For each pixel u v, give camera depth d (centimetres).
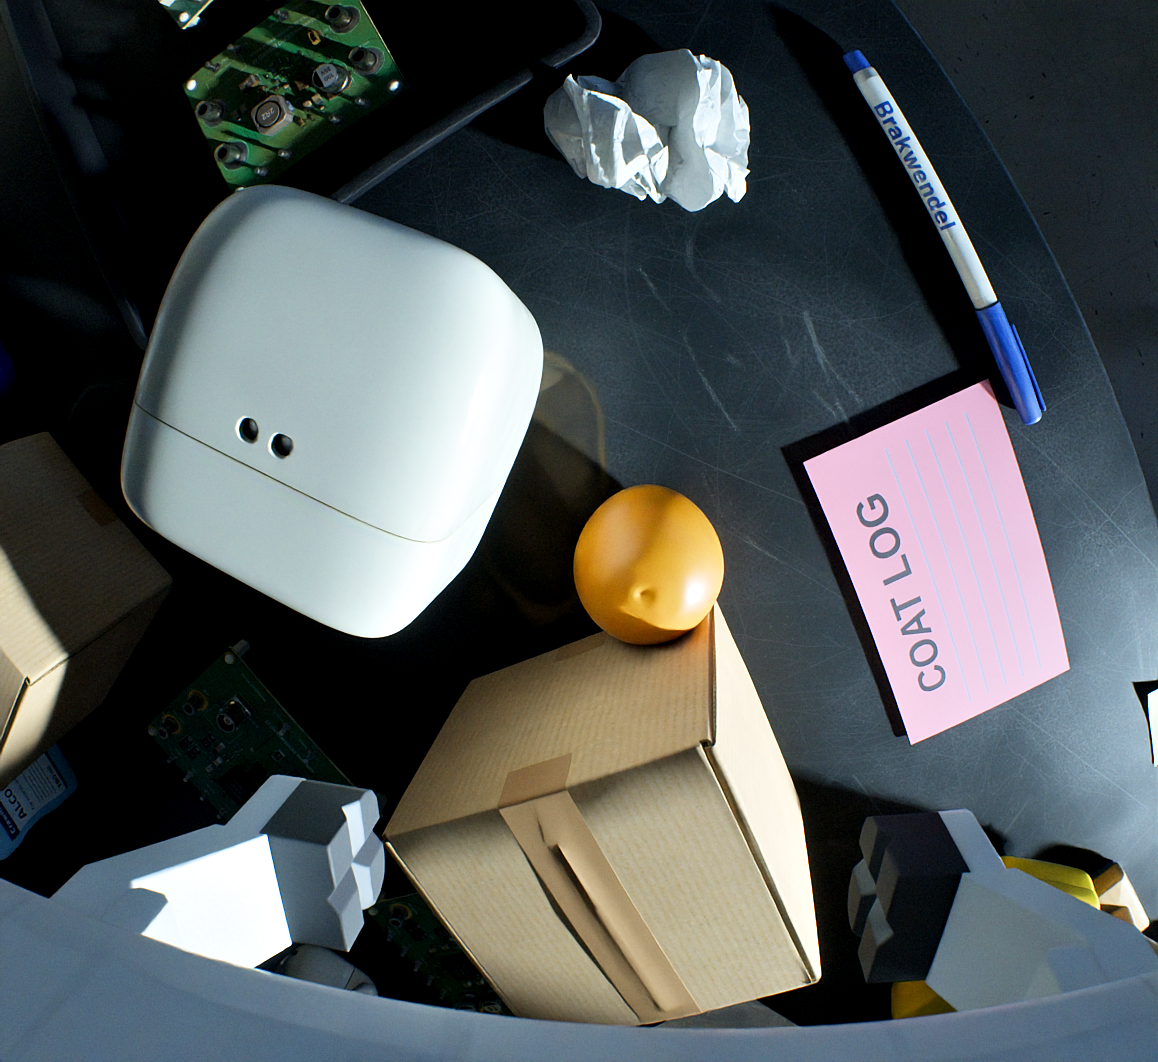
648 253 25.3
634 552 23.6
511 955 22.4
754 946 21.1
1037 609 27.1
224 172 24.2
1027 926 6.7
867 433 26.0
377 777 33.7
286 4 21.8
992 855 8.0
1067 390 24.5
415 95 24.0
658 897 20.8
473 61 23.4
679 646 25.1
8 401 30.4
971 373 25.0
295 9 21.9
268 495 15.6
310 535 15.7
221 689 31.8
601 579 24.0
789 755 30.7
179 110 24.8
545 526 28.9
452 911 22.2
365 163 25.0
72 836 39.7
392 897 36.2
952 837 8.5
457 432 15.0
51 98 23.7
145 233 26.7
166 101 24.7
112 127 25.3
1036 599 27.0
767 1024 36.0
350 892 9.1
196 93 23.2
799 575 28.2
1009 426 25.3
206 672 31.6
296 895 8.7
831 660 29.1
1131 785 29.2
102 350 28.9
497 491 20.7
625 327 26.2
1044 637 27.4
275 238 14.1
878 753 30.2
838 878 32.5
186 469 15.7
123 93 24.7
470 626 30.6
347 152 24.9
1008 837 30.8
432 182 25.3
